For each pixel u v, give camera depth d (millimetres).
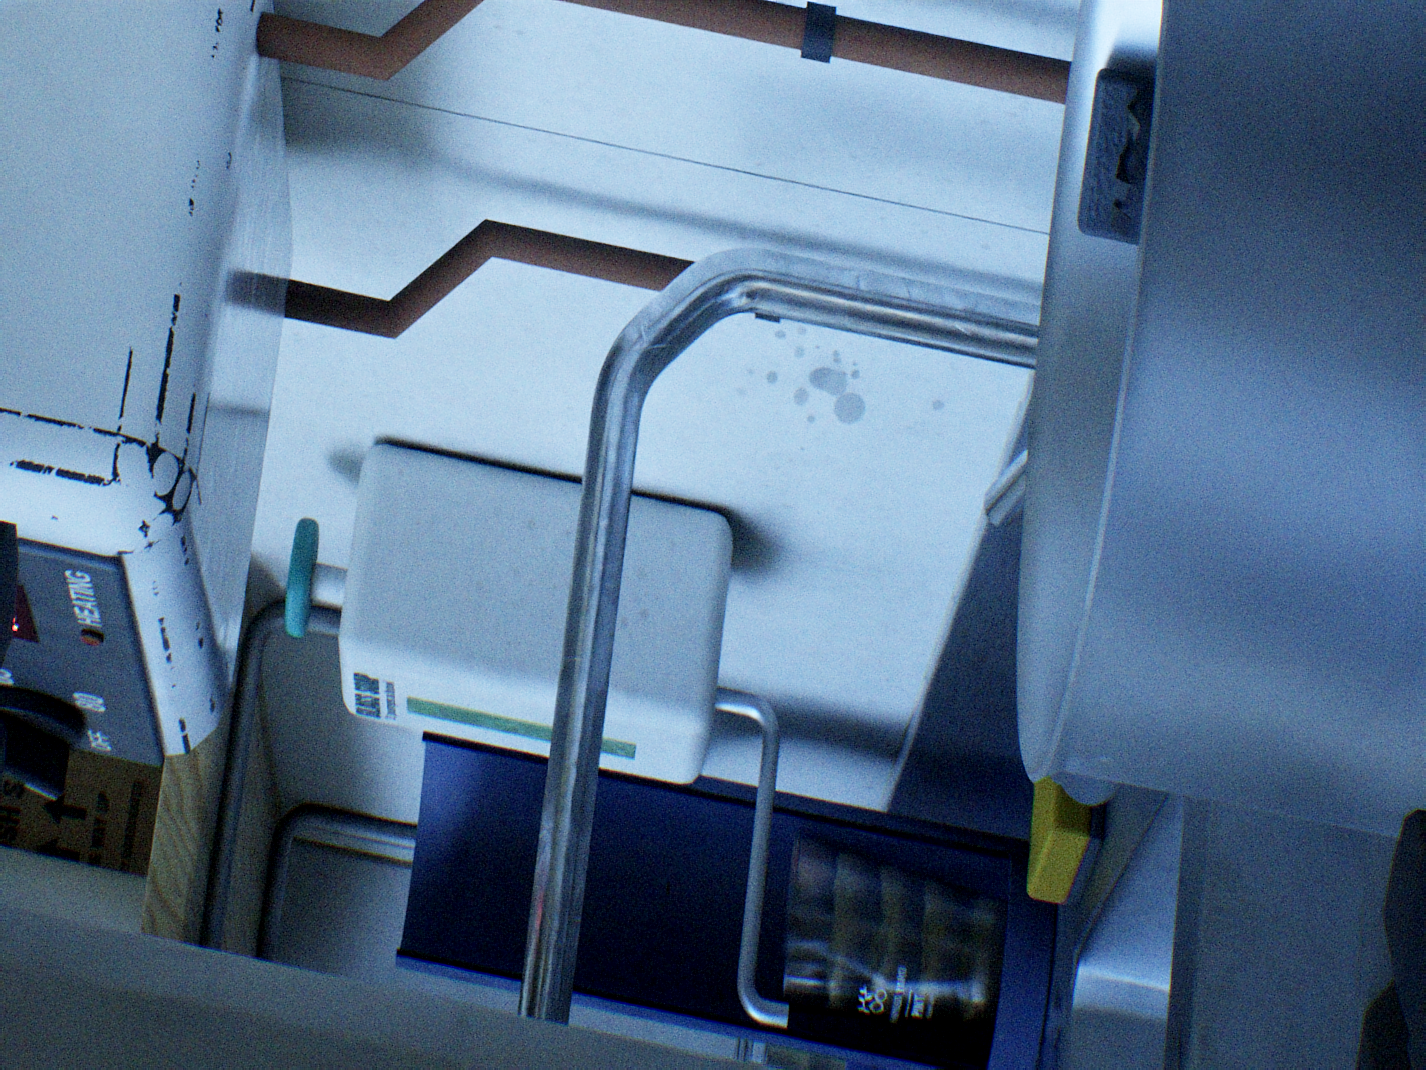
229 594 1745
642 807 2508
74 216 1558
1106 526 770
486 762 2506
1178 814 1994
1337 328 762
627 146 1816
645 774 2244
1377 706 786
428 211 1923
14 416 1535
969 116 1723
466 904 2512
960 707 2375
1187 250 763
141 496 1536
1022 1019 2397
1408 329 761
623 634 2169
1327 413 764
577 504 2189
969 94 1704
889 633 2329
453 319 2036
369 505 2187
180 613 1639
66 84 1574
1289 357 763
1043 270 1846
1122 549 775
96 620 1610
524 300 1996
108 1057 146
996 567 2155
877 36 1613
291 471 2283
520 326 2027
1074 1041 2281
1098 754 816
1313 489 767
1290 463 766
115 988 149
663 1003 2476
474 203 1904
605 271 1859
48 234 1556
